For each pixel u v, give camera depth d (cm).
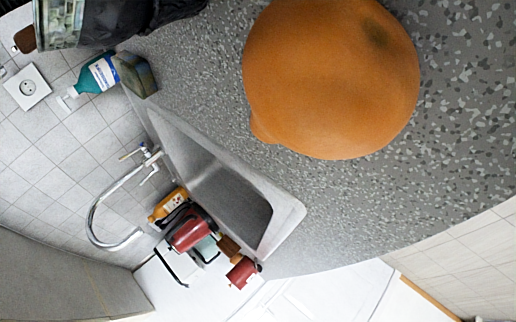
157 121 51.4
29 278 38.5
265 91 5.4
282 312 115.3
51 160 46.7
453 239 50.2
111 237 80.3
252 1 9.4
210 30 13.8
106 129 54.4
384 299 89.2
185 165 69.5
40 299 36.2
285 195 19.8
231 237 73.2
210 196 72.7
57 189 51.8
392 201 8.9
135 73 26.9
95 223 69.5
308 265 27.2
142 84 29.0
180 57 19.9
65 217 58.3
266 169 20.6
